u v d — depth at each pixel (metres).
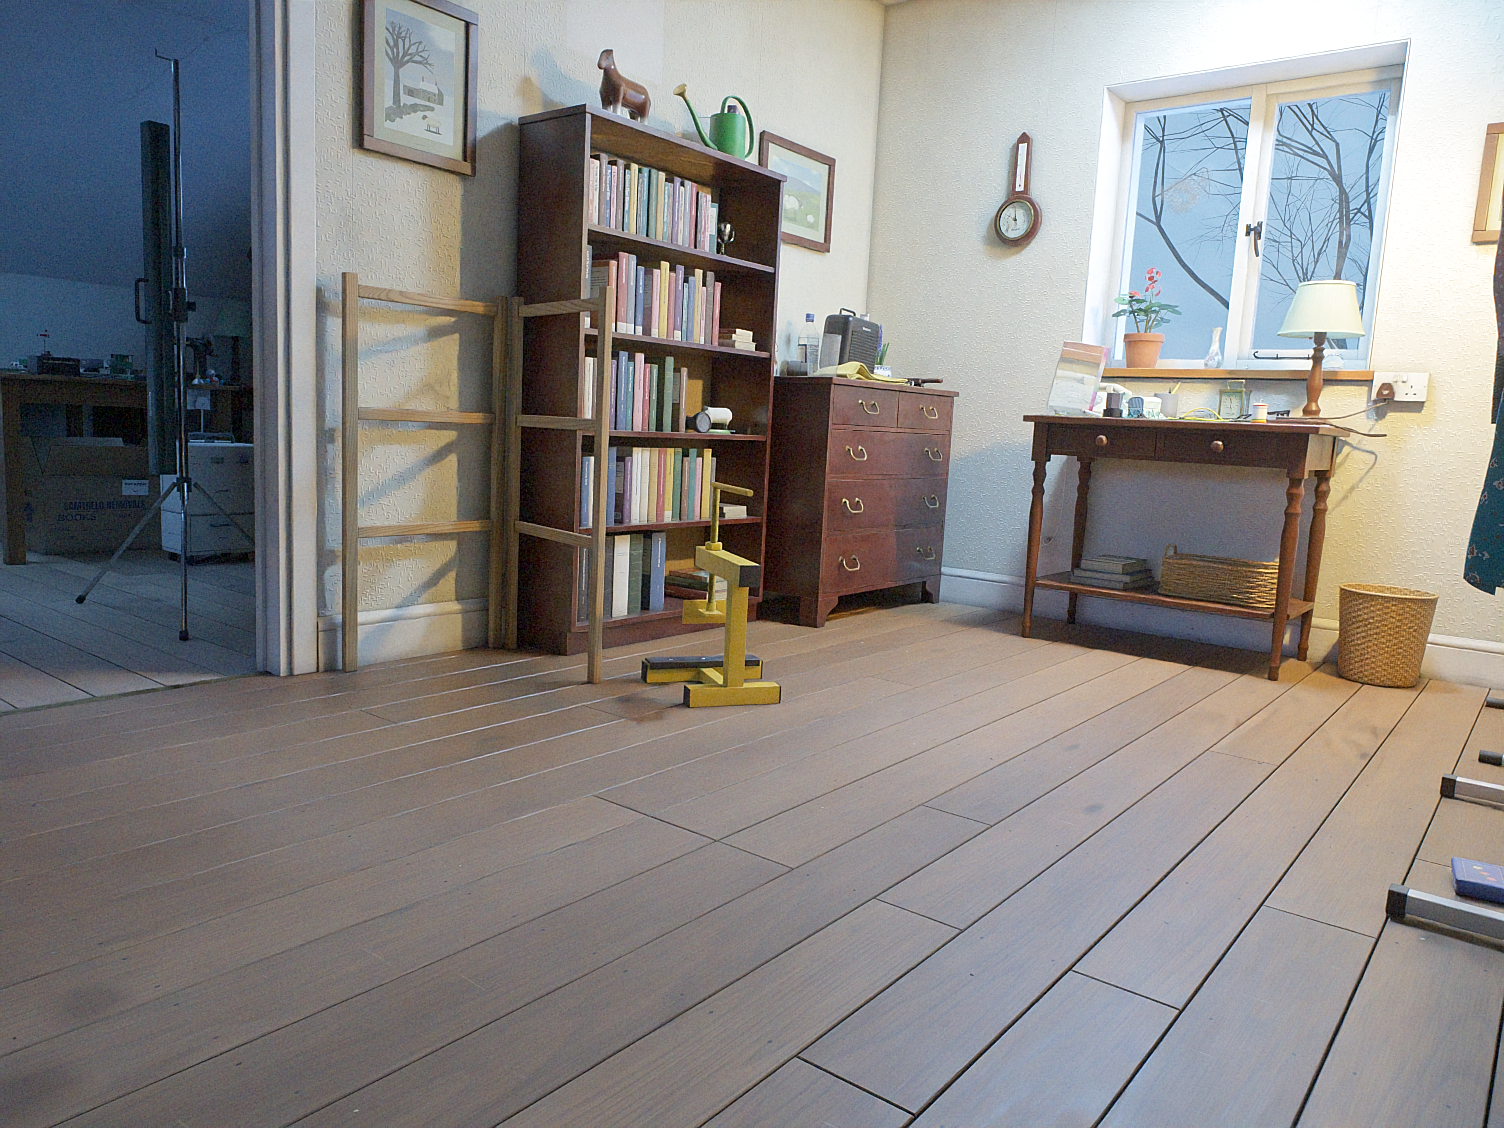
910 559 4.090
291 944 1.349
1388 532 3.379
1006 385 4.139
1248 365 3.791
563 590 3.011
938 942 1.442
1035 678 3.050
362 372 2.717
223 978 1.262
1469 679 3.260
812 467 3.599
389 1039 1.158
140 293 5.904
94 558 4.340
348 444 2.642
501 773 2.023
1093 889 1.638
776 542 3.716
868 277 4.485
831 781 2.074
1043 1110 1.093
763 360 3.594
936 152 4.250
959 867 1.695
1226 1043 1.233
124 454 4.475
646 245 3.110
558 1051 1.151
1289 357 3.711
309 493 2.629
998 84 4.069
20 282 5.454
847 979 1.333
